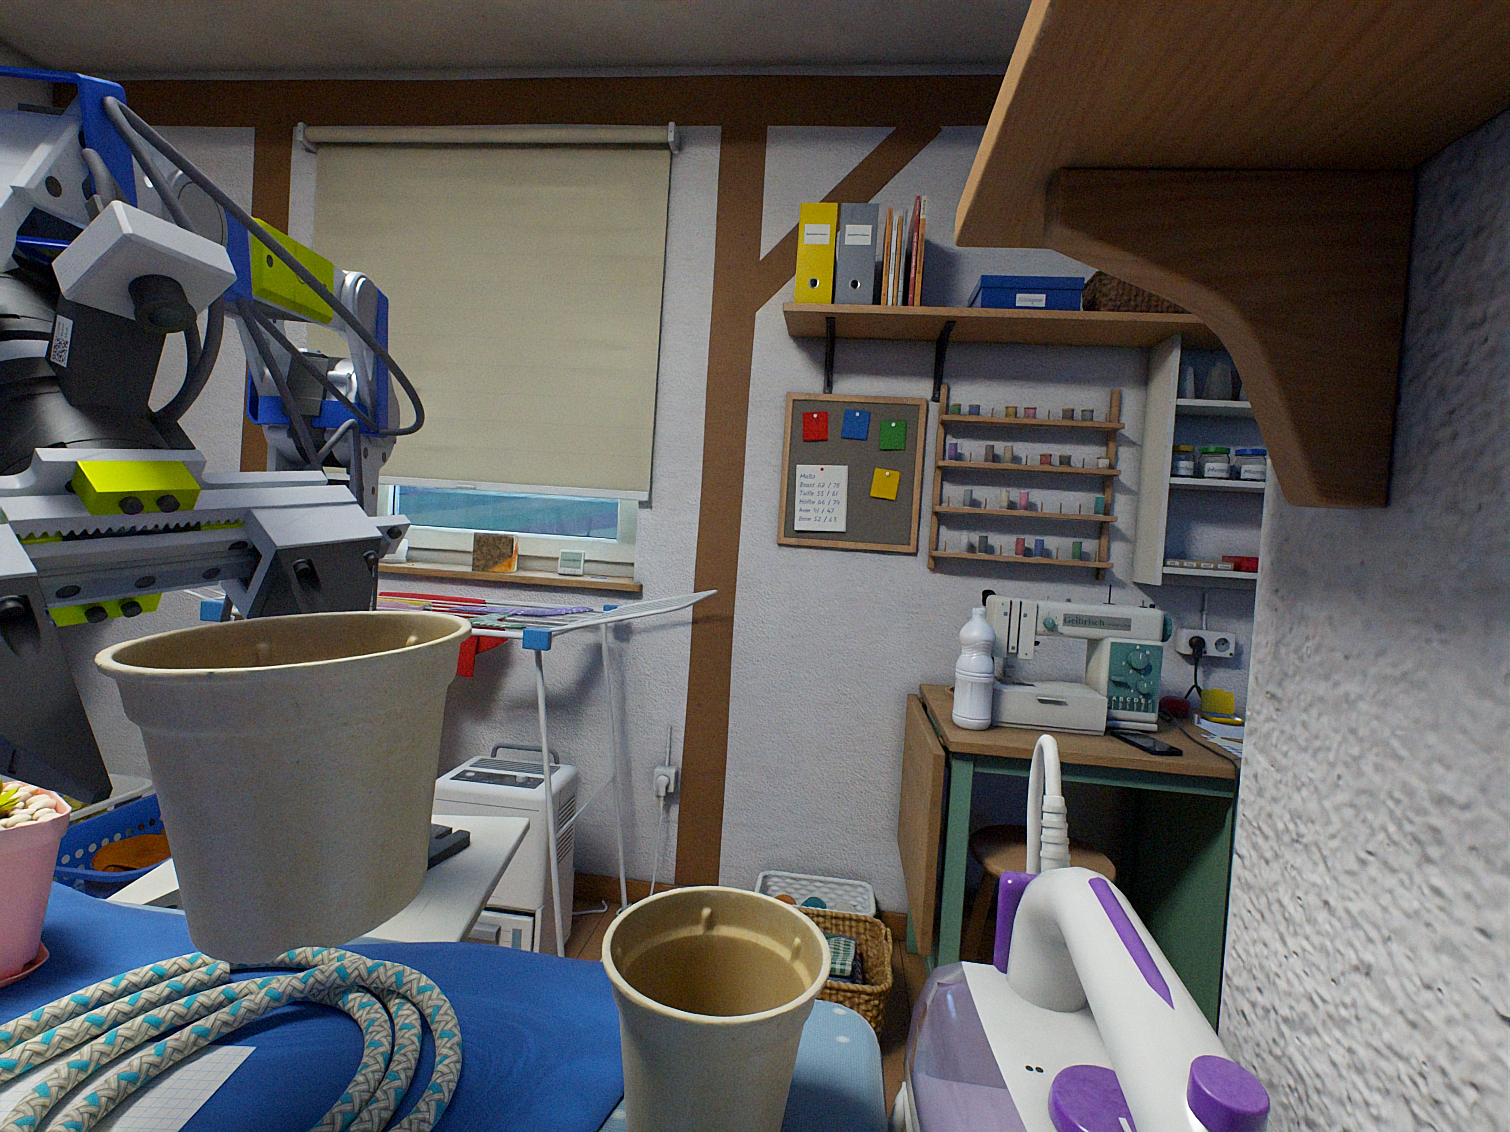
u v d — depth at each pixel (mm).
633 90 2093
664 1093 261
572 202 2109
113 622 2334
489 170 2137
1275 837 305
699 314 2086
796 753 2080
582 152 2104
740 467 2079
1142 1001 212
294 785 185
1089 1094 246
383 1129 291
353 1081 302
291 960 383
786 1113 314
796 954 314
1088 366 1962
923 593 2027
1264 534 328
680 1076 257
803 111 2036
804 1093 326
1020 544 1936
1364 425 253
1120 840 1979
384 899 208
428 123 2169
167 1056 311
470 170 2144
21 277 270
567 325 2115
